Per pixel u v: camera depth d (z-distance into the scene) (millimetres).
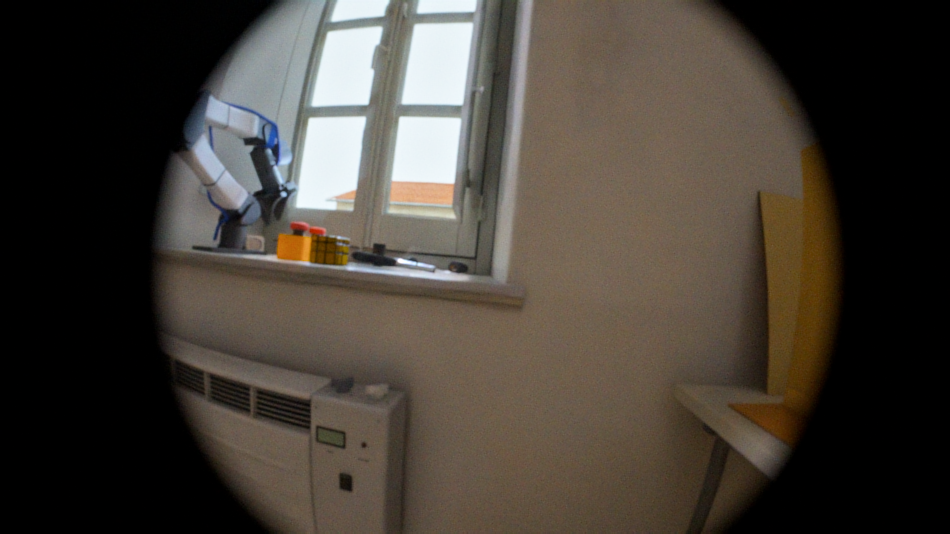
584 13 509
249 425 450
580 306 508
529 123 517
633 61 502
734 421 326
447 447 527
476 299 510
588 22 509
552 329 512
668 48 496
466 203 960
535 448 513
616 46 504
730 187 486
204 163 565
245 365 502
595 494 503
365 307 541
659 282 497
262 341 561
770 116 478
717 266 488
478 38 701
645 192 500
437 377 529
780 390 412
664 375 495
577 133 510
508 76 963
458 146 653
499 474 518
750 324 482
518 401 516
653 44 498
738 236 485
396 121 995
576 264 509
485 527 520
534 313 515
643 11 499
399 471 485
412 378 533
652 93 499
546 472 511
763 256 480
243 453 450
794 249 454
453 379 526
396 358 536
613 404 502
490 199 966
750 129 482
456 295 512
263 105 860
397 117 996
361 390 484
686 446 490
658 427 495
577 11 510
